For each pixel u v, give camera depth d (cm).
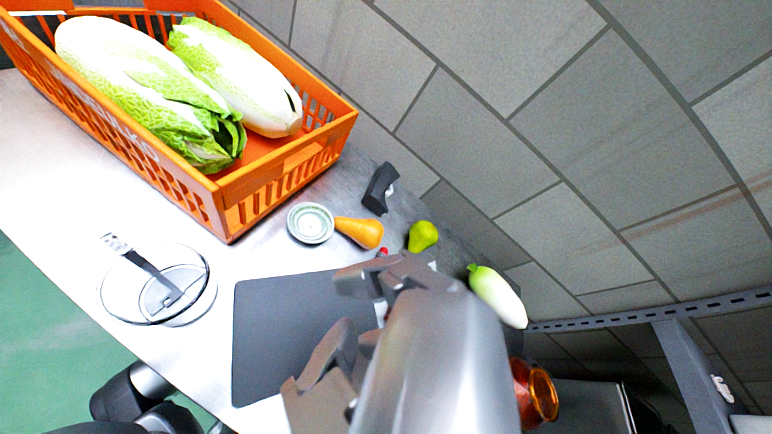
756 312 37.6
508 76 37.7
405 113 51.4
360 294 12.7
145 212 29.0
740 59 22.7
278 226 38.0
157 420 27.0
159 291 24.8
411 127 52.9
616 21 27.3
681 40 24.9
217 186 20.9
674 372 38.6
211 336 25.8
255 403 24.5
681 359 38.9
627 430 42.6
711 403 31.4
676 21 24.2
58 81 22.0
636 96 30.8
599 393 51.4
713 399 32.3
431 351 5.1
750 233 31.8
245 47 36.2
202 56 33.2
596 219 44.9
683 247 39.1
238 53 34.3
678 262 41.1
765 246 31.4
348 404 7.3
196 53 33.2
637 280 48.0
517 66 36.2
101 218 26.1
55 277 21.2
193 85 26.7
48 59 18.8
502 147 45.7
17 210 22.0
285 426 24.6
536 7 30.6
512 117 41.4
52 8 26.4
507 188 50.7
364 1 40.8
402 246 50.4
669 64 26.9
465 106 44.3
